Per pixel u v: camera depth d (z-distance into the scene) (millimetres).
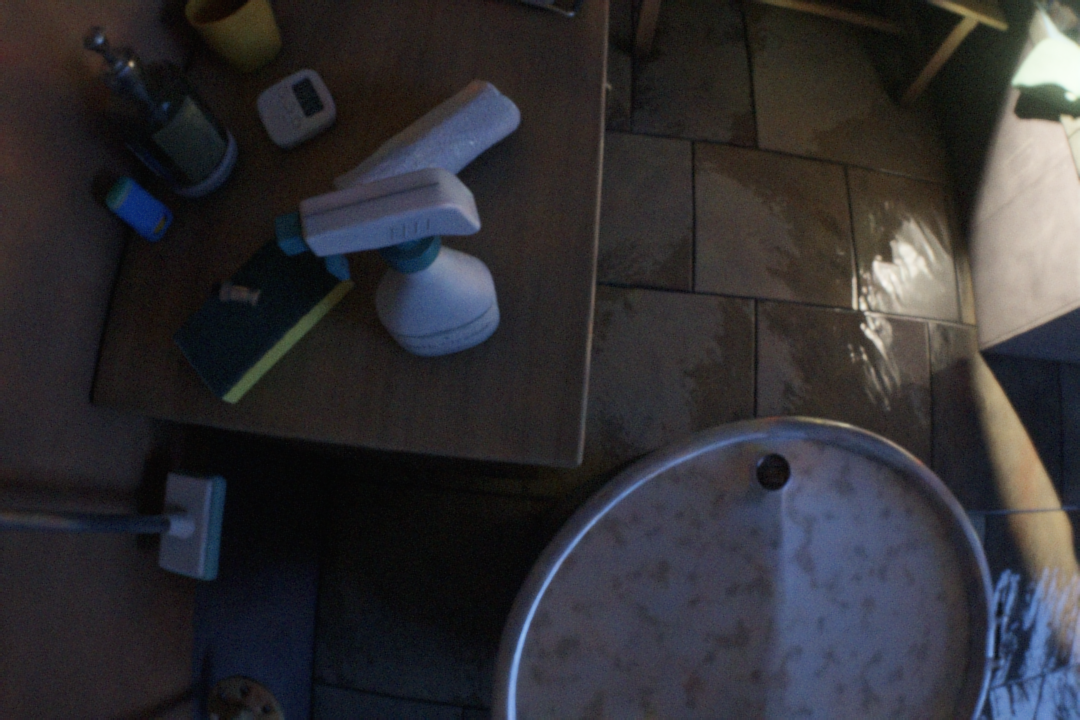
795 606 483
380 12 581
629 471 495
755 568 492
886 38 1467
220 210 533
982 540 1151
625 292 1303
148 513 602
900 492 501
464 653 1144
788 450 514
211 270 519
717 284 1301
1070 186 898
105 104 463
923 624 471
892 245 1316
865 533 494
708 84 1421
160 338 506
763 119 1397
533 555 693
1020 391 1226
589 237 516
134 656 552
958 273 1298
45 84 377
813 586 486
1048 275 989
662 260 1316
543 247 515
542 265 511
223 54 532
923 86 1307
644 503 508
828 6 1304
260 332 472
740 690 467
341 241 299
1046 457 1185
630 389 1255
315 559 1161
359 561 1189
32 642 392
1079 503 1152
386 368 495
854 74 1432
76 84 416
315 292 479
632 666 476
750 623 481
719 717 462
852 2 1461
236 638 812
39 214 405
